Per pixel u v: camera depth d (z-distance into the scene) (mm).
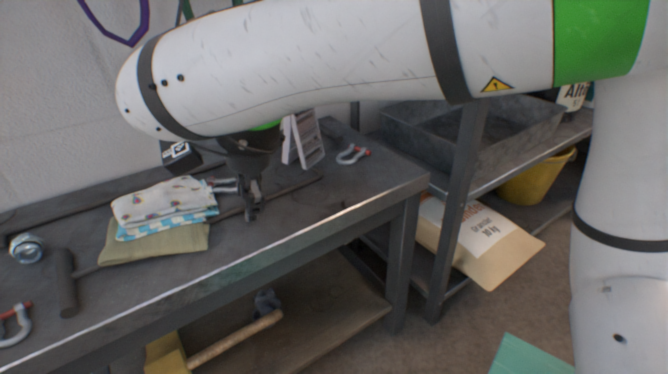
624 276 406
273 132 510
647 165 348
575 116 1219
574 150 1353
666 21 147
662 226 366
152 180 789
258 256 599
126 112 329
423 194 1352
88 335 483
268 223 655
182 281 545
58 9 637
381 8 192
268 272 656
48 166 741
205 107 291
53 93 689
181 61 279
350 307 1035
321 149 845
